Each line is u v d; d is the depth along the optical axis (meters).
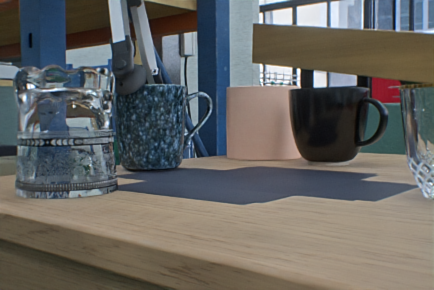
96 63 6.301
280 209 0.358
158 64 0.918
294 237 0.277
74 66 6.591
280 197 0.407
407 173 0.564
